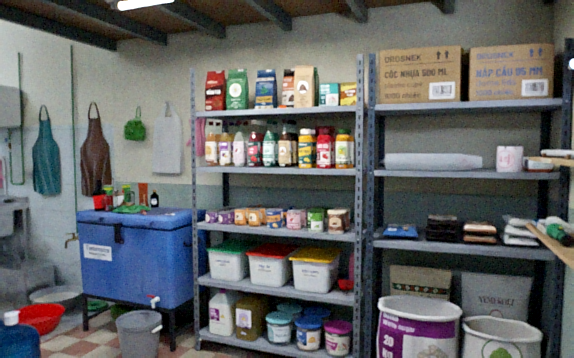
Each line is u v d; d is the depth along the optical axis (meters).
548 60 1.995
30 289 3.581
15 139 3.982
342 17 2.743
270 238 3.037
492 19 2.418
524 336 2.158
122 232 2.859
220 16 2.835
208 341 2.939
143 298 2.841
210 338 2.758
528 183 2.402
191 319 3.320
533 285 2.423
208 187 3.203
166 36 3.244
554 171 2.123
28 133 3.909
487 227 2.198
